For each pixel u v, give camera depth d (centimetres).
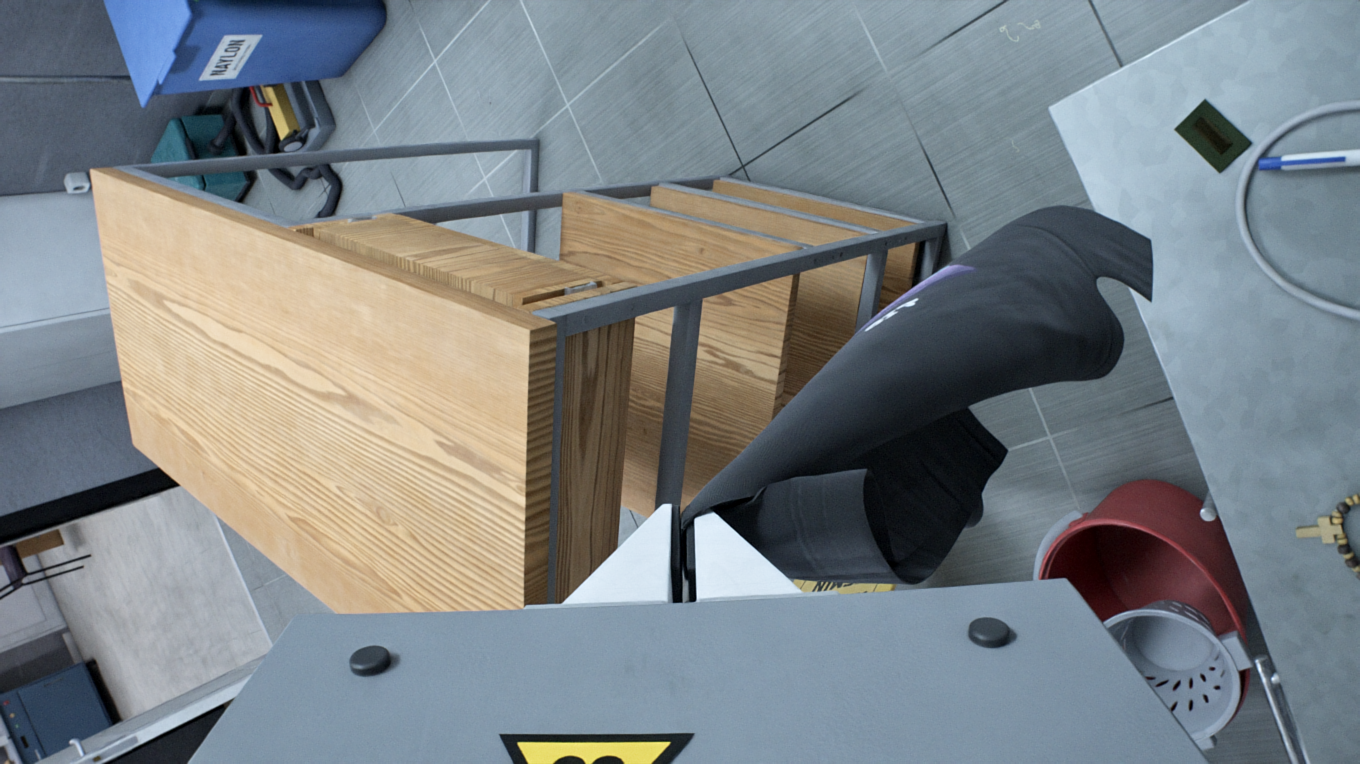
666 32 171.9
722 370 127.0
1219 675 118.4
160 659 531.8
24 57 219.9
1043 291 32.8
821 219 137.3
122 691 633.6
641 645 12.9
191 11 177.6
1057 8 127.1
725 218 145.6
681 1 167.7
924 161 147.6
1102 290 135.3
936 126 144.5
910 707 11.1
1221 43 48.1
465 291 82.5
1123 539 143.4
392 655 12.8
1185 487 135.1
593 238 135.2
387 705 11.7
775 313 118.8
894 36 144.2
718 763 10.4
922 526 29.6
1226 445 54.1
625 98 182.8
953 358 27.5
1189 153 50.9
